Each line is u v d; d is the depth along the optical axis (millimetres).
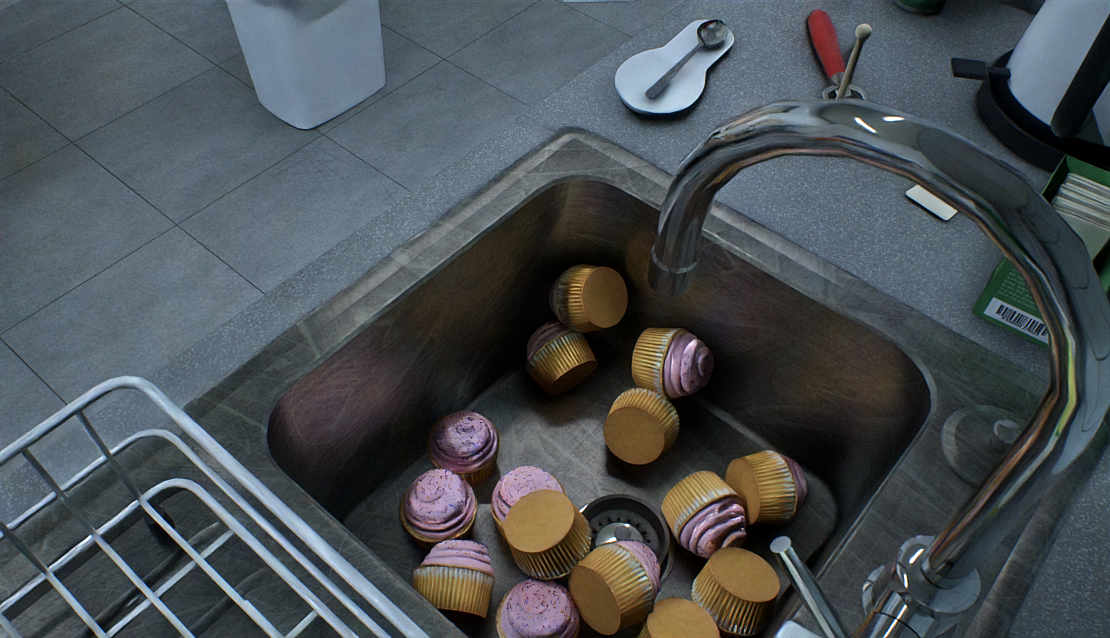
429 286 687
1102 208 665
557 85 2253
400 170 2044
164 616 520
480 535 745
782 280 689
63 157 2046
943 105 828
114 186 1990
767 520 721
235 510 562
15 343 1715
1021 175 322
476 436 741
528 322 837
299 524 425
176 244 1885
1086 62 659
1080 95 671
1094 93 666
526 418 818
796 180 759
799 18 912
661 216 446
